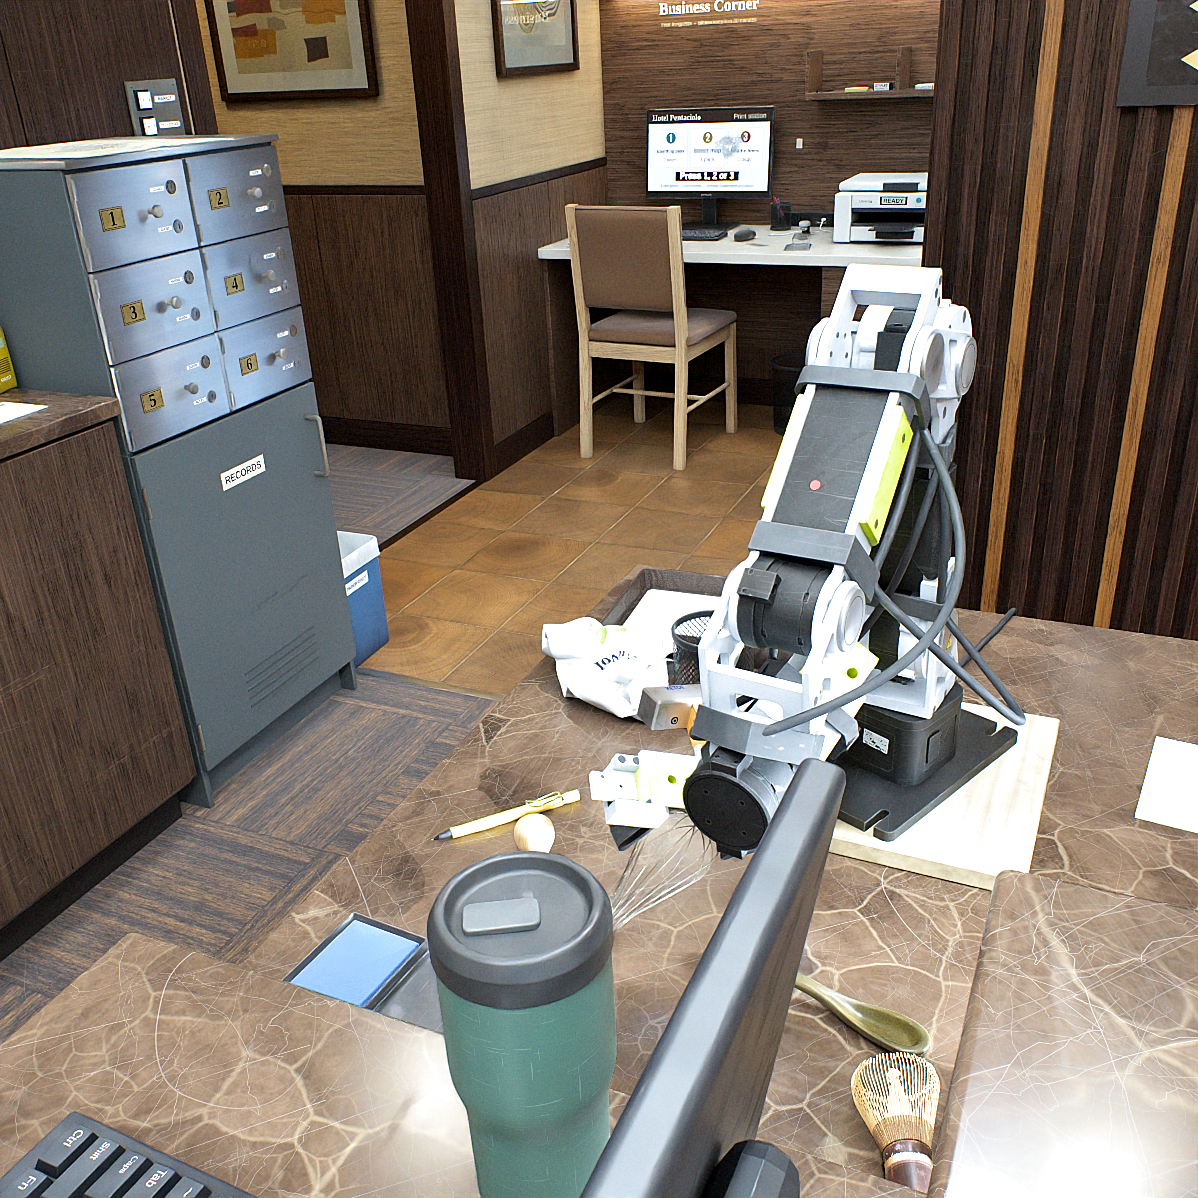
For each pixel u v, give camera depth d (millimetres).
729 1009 245
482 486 4172
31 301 2036
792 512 749
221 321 2249
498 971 474
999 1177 347
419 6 3571
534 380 4439
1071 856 940
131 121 2519
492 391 4155
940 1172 351
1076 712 1136
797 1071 758
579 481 4171
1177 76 1864
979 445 2257
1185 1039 390
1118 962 424
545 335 4470
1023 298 2113
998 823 954
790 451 763
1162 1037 392
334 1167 593
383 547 3696
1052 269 2073
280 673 2568
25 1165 584
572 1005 489
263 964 872
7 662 1888
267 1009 694
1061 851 946
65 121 2367
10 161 1924
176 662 2287
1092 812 991
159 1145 610
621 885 934
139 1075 653
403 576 3484
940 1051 767
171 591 2228
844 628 712
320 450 2586
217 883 2217
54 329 2041
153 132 2554
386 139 4053
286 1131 614
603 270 4066
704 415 4832
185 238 2135
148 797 2223
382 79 3965
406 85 3938
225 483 2322
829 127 4344
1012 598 2358
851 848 946
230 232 2237
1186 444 2116
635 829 861
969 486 2298
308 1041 670
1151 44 1860
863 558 734
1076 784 1029
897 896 907
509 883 531
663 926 888
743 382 4915
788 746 702
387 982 827
